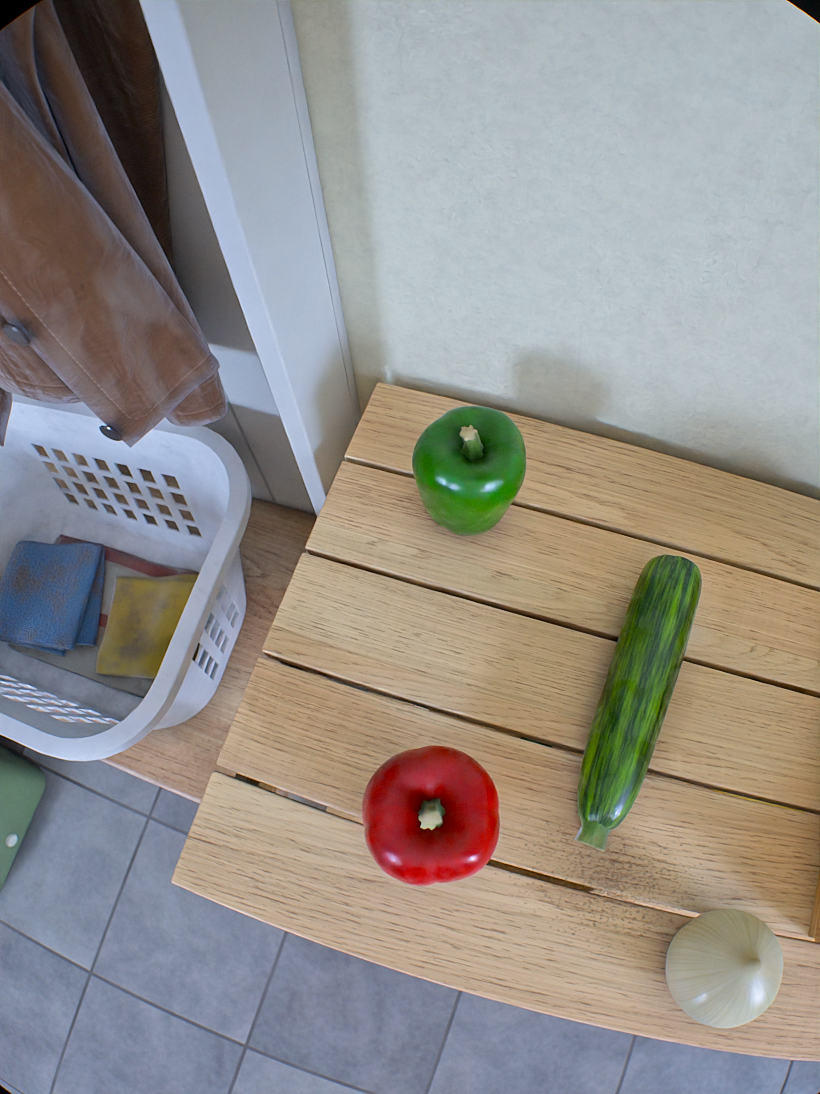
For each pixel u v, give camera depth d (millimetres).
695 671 438
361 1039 959
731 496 497
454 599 468
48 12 229
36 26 230
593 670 442
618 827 397
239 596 744
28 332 316
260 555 841
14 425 710
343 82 322
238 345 567
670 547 487
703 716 425
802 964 349
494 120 320
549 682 440
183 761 731
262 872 392
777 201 303
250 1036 961
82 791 1148
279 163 334
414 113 330
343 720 433
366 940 373
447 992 991
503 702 435
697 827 394
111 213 335
